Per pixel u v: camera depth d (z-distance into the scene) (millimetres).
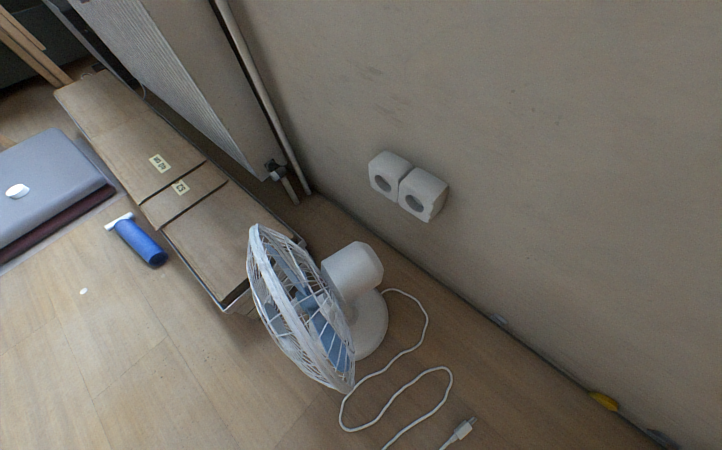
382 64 336
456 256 555
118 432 570
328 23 350
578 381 570
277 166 746
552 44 207
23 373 644
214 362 633
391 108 380
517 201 340
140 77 1007
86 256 813
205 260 584
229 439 552
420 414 557
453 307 670
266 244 364
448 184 411
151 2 407
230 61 534
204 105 589
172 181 701
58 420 588
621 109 206
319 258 765
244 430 559
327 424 557
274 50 485
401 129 397
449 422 547
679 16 158
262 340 653
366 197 663
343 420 559
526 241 380
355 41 340
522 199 332
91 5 688
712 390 336
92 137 852
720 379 316
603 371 477
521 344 624
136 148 782
